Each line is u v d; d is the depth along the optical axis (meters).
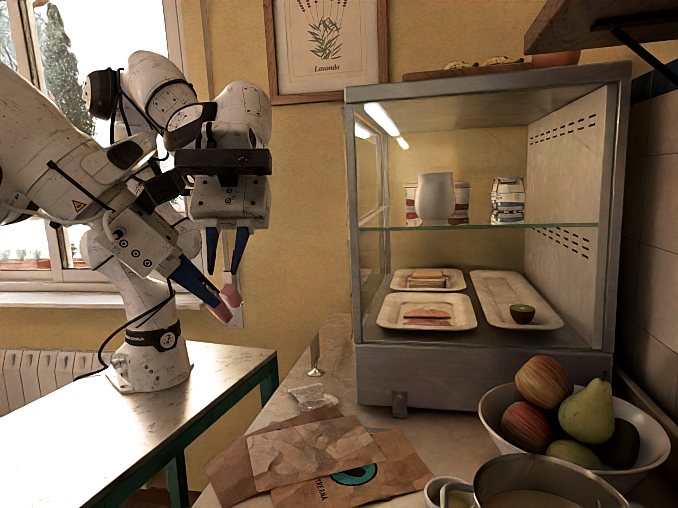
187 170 0.588
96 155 0.444
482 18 1.343
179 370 1.060
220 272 1.664
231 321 1.684
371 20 1.397
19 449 0.821
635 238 0.812
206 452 1.816
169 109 0.852
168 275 0.486
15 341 1.913
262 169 0.585
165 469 1.825
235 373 1.094
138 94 0.843
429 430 0.802
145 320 1.005
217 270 1.665
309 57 1.456
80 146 0.445
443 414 0.853
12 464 0.778
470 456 0.725
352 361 1.115
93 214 0.459
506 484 0.538
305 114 1.499
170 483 1.408
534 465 0.534
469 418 0.835
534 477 0.537
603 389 0.596
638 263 0.801
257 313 1.663
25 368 1.773
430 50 1.387
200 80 1.552
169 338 1.035
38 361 1.770
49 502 0.679
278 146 1.536
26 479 0.735
